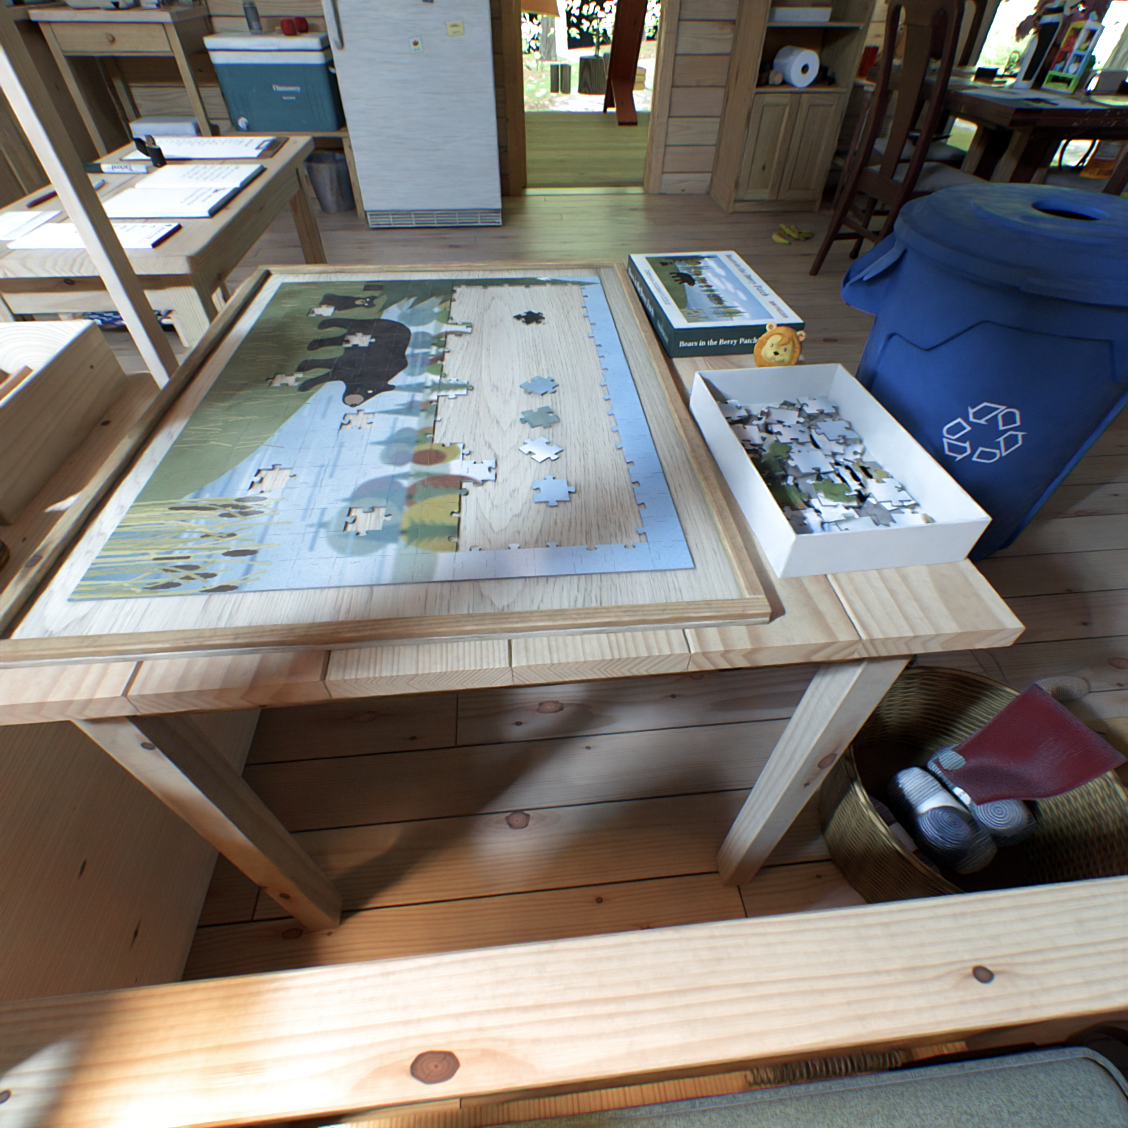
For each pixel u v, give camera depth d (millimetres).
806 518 514
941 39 2821
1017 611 1410
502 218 3553
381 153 3082
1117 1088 475
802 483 553
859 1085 478
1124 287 970
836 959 375
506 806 1070
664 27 3384
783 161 3481
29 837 586
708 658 437
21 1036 344
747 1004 358
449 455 582
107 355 858
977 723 1034
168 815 810
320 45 2970
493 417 636
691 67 3523
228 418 625
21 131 2701
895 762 1099
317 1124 774
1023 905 398
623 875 991
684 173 3912
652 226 3476
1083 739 894
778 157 3464
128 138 3486
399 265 928
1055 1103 465
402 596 455
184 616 438
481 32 2789
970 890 947
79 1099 325
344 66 2827
